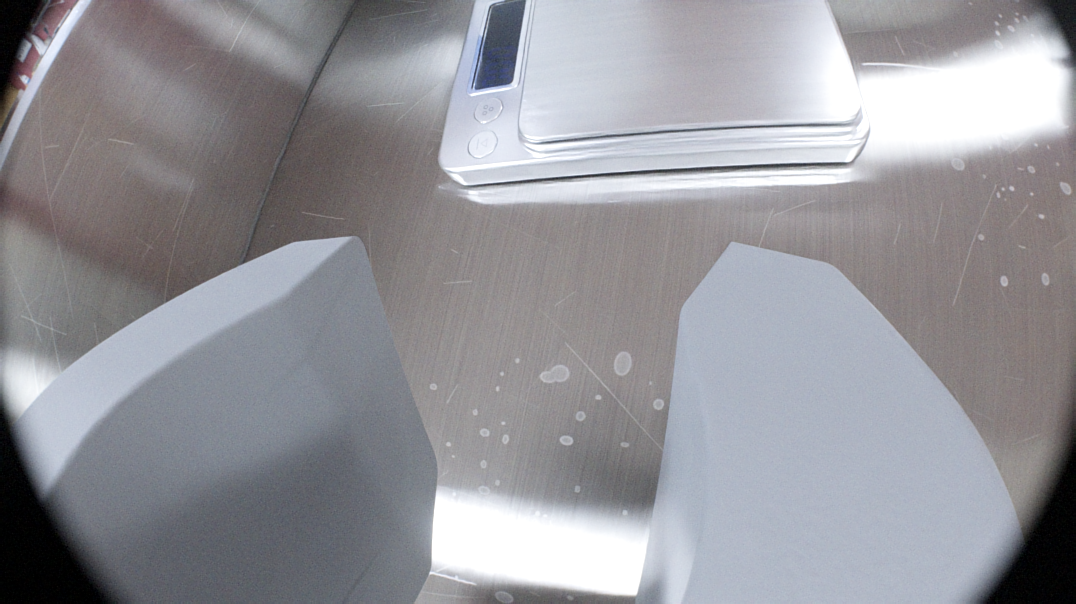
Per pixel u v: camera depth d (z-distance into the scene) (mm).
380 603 71
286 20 234
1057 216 112
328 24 265
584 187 181
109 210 154
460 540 149
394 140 221
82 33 122
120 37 142
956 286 124
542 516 144
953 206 132
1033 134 124
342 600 61
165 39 166
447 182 201
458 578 144
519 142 179
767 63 150
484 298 178
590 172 178
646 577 61
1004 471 96
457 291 182
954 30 150
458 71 203
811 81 143
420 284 189
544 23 188
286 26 235
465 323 177
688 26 165
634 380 151
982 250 123
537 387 160
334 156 232
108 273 155
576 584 133
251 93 223
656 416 145
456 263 187
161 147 177
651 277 161
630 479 141
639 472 141
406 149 216
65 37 121
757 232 155
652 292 159
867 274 137
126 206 162
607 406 151
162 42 164
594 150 167
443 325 179
